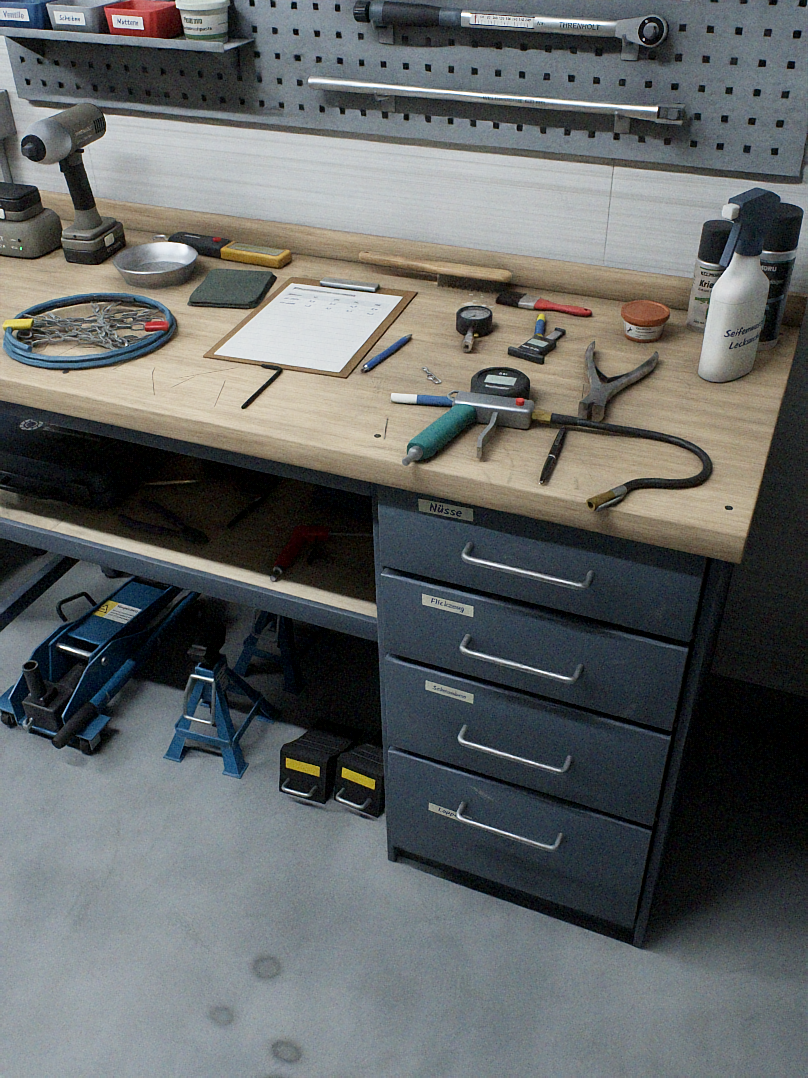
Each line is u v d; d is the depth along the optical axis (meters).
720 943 1.687
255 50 1.664
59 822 1.906
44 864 1.831
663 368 1.454
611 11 1.427
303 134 1.729
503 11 1.482
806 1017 1.584
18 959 1.682
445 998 1.617
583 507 1.188
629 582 1.245
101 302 1.673
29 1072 1.532
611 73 1.472
